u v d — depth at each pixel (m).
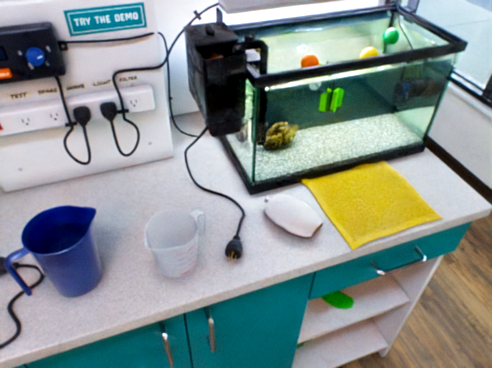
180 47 1.083
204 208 0.926
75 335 0.697
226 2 0.852
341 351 1.483
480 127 2.140
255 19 1.106
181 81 1.149
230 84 0.753
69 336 0.696
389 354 1.586
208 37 0.760
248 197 0.954
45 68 0.773
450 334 1.652
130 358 0.854
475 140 2.189
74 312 0.729
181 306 0.747
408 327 1.672
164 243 0.849
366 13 1.050
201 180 0.996
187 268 0.803
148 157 1.032
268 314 0.948
